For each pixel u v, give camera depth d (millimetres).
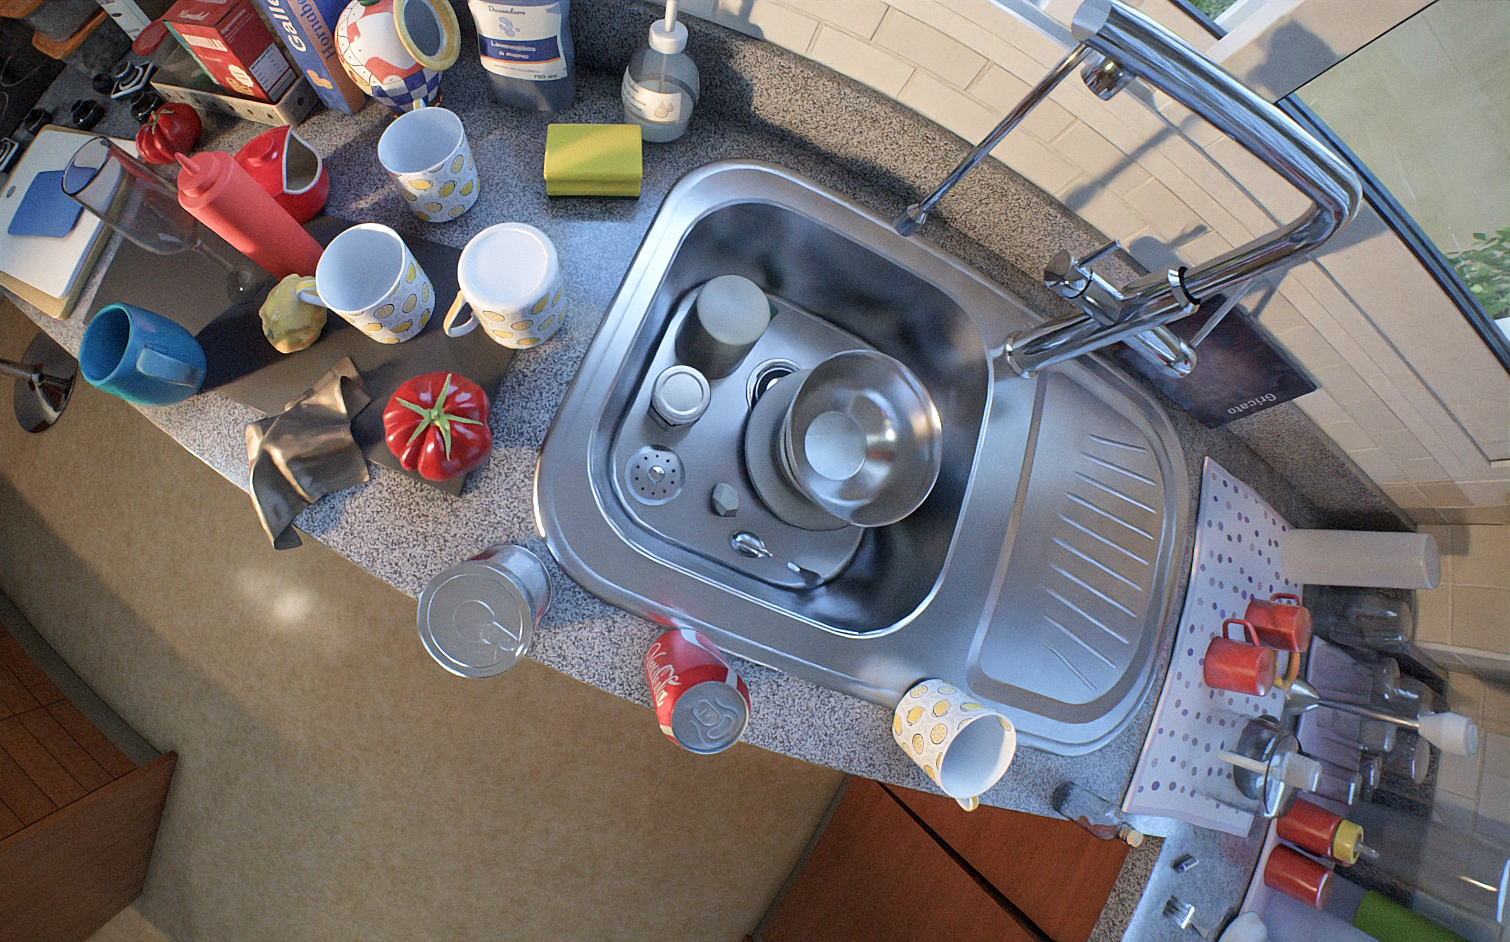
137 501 1208
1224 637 370
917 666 385
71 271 422
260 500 381
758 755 1131
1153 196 305
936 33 308
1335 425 326
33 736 757
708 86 466
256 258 370
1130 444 439
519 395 428
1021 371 436
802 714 379
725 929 1013
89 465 1221
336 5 372
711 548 562
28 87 519
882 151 438
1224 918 298
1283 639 331
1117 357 456
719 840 1078
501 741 1127
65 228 427
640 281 448
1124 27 122
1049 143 336
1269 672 310
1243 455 437
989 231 451
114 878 810
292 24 354
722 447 585
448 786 1094
